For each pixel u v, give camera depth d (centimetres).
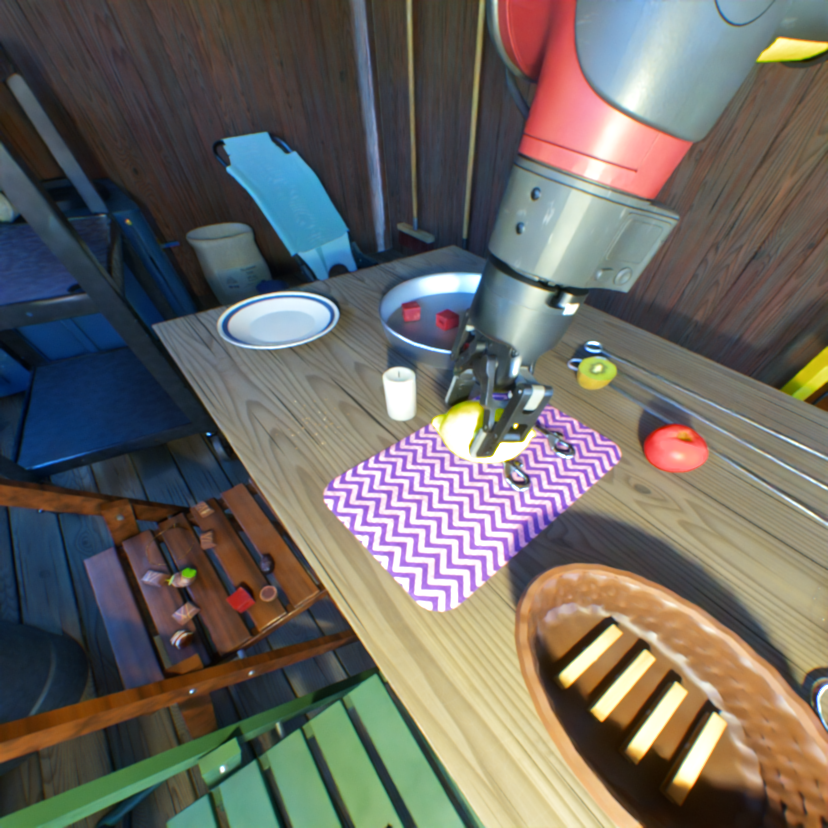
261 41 165.3
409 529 38.1
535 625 28.6
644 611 30.2
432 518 39.1
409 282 68.3
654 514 40.2
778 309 123.8
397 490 41.4
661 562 36.5
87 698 87.3
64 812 30.4
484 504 40.4
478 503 40.4
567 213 19.0
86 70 143.1
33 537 114.2
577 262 20.8
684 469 41.0
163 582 63.2
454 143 185.1
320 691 60.6
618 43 14.4
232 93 170.8
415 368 56.8
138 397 130.0
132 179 170.1
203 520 71.5
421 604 33.2
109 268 91.4
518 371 26.6
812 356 123.6
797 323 122.0
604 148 16.8
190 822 44.3
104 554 66.5
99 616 99.4
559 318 24.1
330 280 76.3
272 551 67.5
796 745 23.7
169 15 146.0
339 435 47.1
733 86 15.8
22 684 73.8
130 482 128.7
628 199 18.5
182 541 68.5
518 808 24.7
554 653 30.2
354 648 95.5
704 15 13.5
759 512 40.6
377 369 56.5
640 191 18.4
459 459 44.6
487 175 180.5
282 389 52.8
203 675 48.9
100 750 81.1
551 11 17.3
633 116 15.7
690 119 16.0
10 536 114.7
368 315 67.2
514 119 156.5
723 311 136.1
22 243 102.7
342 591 34.0
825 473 44.6
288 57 173.8
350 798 46.0
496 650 31.0
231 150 137.0
